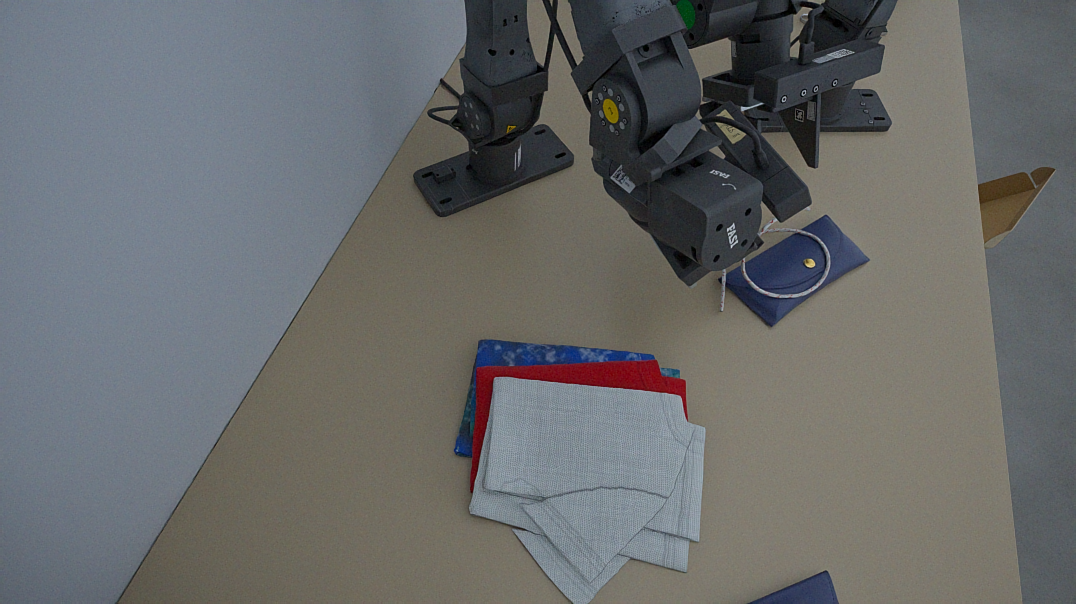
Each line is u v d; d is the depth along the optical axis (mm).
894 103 920
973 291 737
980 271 754
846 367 677
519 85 669
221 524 568
